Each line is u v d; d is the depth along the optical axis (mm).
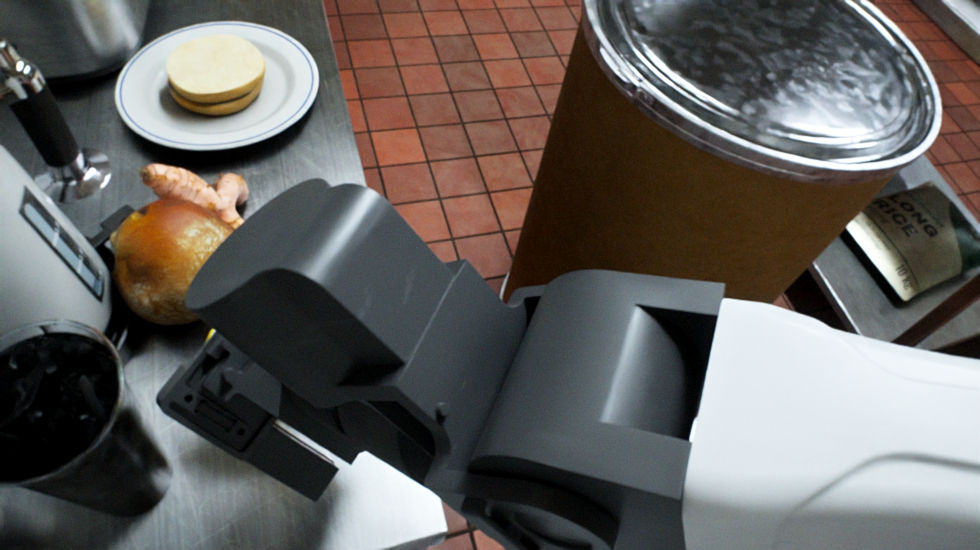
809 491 133
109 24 611
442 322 188
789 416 145
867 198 866
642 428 159
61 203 550
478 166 1899
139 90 624
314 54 720
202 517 424
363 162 1829
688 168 815
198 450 450
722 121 773
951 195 1878
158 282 445
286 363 184
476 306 201
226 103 618
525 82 2162
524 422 162
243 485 442
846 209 859
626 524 163
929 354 148
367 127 1919
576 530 158
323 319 174
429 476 184
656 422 162
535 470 158
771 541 143
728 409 150
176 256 444
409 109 1991
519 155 1951
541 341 182
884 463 133
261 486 443
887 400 140
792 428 142
